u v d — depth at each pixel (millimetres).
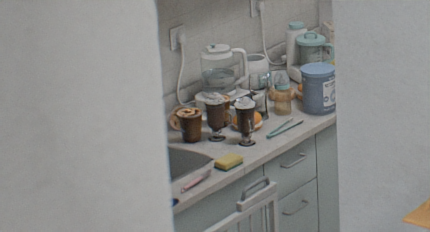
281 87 4419
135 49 1338
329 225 4570
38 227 1255
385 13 2426
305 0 5220
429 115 2432
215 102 4182
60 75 1248
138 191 1379
